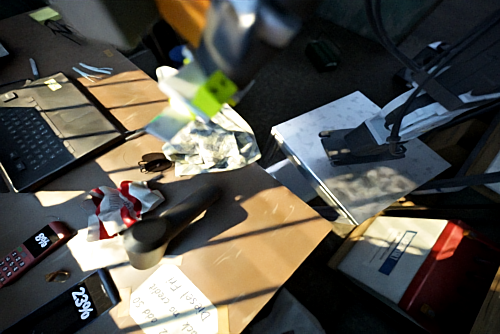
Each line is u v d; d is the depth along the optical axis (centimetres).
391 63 156.9
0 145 29.1
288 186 80.8
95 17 6.6
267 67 151.9
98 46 43.6
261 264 24.1
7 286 22.6
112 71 39.8
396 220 77.9
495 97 17.7
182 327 21.1
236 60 6.3
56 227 24.5
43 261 23.8
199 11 9.2
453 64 18.0
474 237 52.6
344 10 169.0
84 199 27.5
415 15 139.9
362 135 32.7
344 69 152.4
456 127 100.2
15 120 31.1
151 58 109.2
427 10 133.8
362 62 156.8
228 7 7.3
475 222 70.8
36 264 23.6
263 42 8.6
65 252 24.3
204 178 29.3
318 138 39.1
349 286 61.9
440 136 105.0
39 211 26.6
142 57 105.2
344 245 84.9
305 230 26.1
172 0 8.6
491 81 15.7
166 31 125.1
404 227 71.1
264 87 141.6
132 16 7.5
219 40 8.5
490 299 34.9
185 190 28.3
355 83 145.3
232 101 14.8
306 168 36.7
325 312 80.8
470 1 207.5
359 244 82.4
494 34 15.0
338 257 82.7
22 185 26.3
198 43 10.7
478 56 16.3
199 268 23.8
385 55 161.6
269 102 134.8
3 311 21.5
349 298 83.2
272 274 23.6
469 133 100.8
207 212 26.9
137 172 29.5
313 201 102.7
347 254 82.6
